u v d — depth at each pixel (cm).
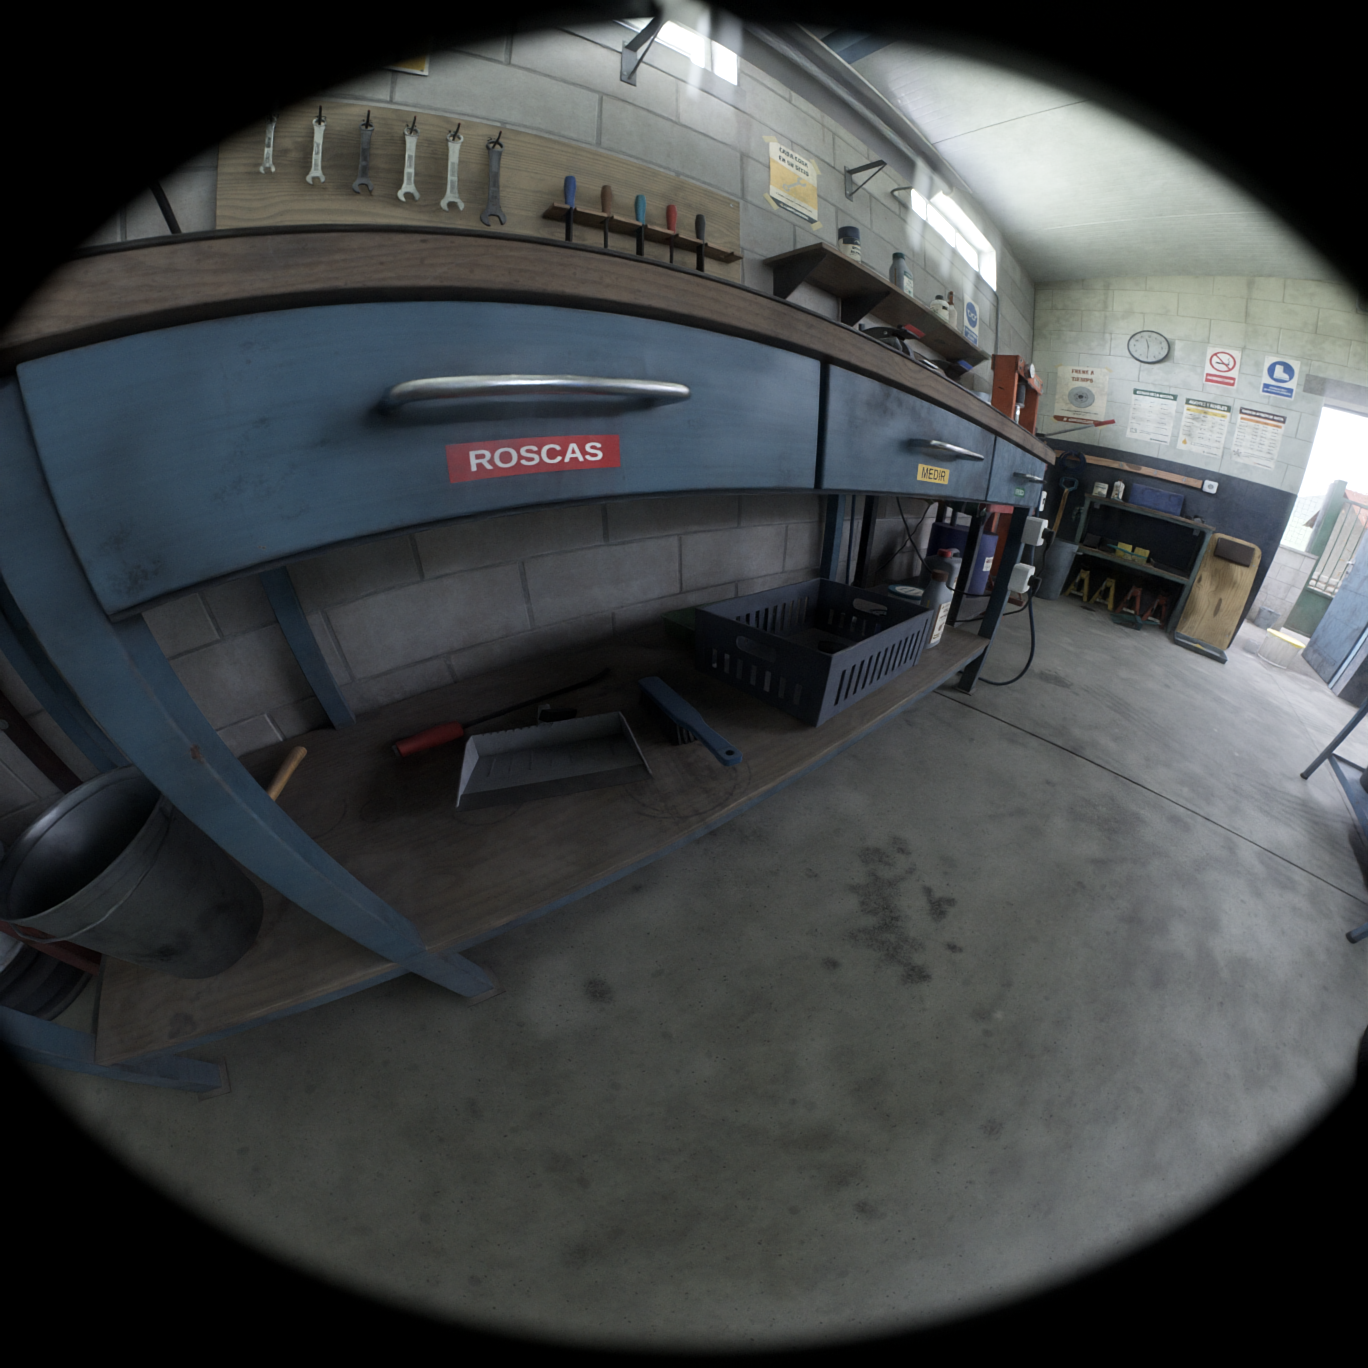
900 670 91.4
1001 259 118.8
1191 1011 30.7
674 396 19.4
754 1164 26.2
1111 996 38.7
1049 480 234.5
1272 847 53.4
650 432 23.7
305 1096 25.7
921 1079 34.8
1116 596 233.9
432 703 82.5
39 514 6.4
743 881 70.0
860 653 72.7
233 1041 29.0
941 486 49.1
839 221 70.4
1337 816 53.0
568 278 14.0
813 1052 41.0
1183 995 33.8
